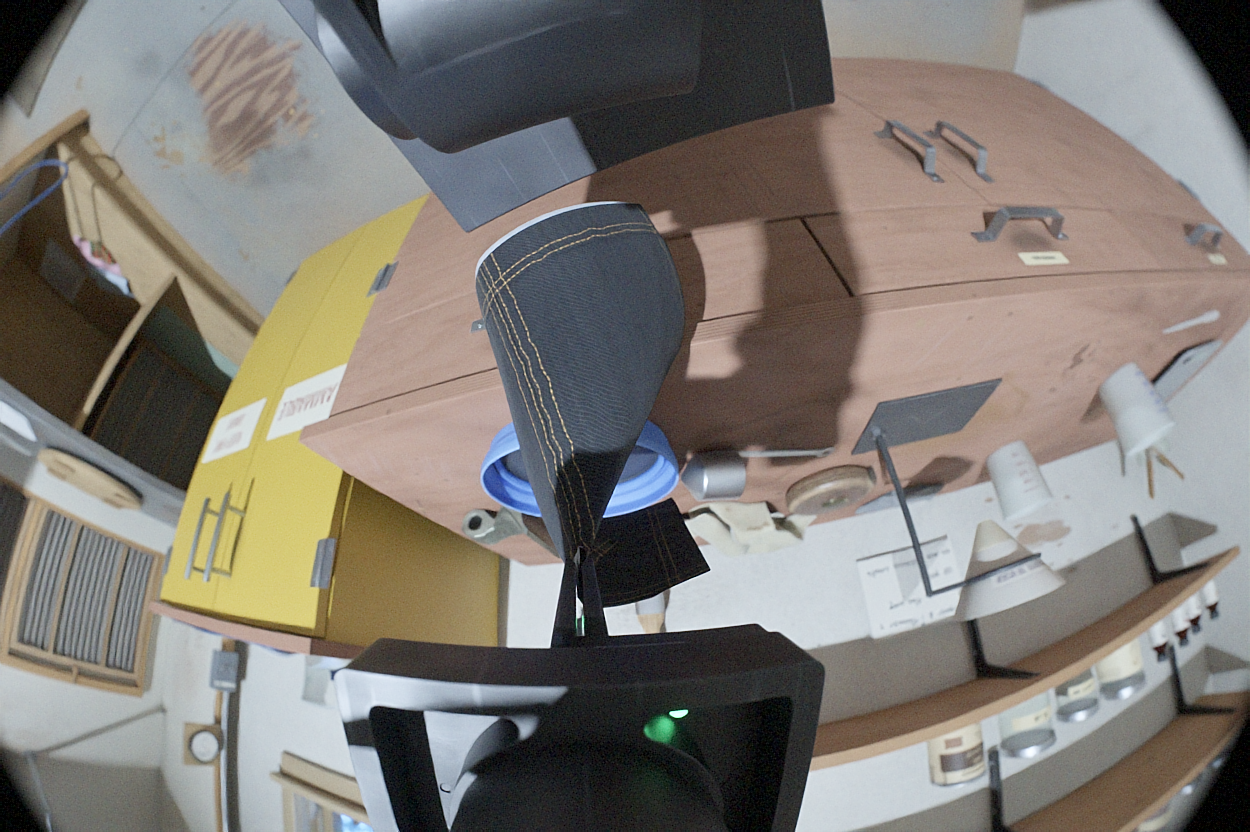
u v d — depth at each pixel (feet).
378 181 2.888
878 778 1.467
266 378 2.165
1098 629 1.168
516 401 0.606
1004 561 0.825
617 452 0.543
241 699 2.554
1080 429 1.466
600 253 0.580
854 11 1.760
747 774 0.257
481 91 0.183
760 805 0.237
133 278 2.460
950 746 1.133
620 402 0.552
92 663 1.766
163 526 3.148
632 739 0.213
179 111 1.668
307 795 1.888
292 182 2.663
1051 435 1.483
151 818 1.541
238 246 3.037
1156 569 1.197
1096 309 0.696
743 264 1.020
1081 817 0.661
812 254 0.982
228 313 3.398
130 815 1.323
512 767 0.190
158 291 2.445
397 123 0.212
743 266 1.016
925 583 0.958
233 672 2.495
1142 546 1.340
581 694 0.214
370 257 2.530
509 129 0.237
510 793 0.166
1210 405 0.926
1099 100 1.089
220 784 1.887
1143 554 1.337
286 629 1.188
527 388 0.575
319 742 2.244
